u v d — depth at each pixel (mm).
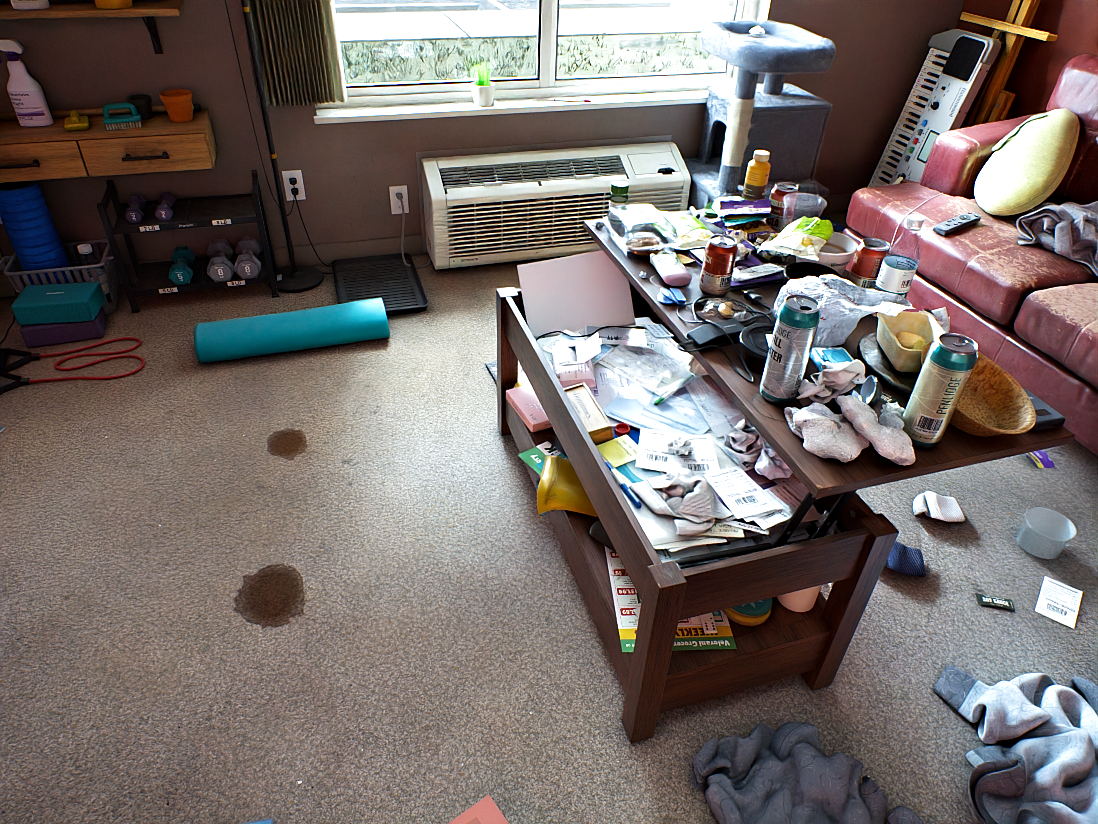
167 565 1760
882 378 1340
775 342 1233
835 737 1466
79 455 2062
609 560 1561
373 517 1907
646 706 1369
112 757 1390
